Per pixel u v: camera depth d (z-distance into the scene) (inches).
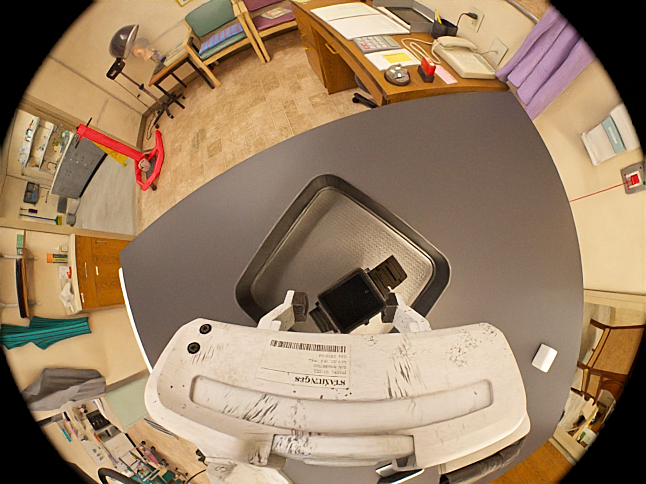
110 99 37.76
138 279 15.98
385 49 17.56
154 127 62.65
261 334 3.96
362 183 13.02
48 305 14.41
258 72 54.79
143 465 37.58
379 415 2.41
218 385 2.85
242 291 12.34
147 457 48.76
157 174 56.90
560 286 9.53
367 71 18.42
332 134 13.52
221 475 10.18
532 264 10.50
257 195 14.08
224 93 56.34
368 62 18.21
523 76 9.33
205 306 14.32
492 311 11.03
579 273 8.81
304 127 50.21
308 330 13.00
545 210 10.33
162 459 54.82
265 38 55.38
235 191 14.40
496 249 11.27
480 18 9.03
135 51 23.28
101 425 44.90
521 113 10.78
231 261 14.12
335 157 13.39
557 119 9.46
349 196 12.82
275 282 13.52
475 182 11.75
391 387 2.78
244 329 4.07
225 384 2.89
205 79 51.38
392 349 3.49
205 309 14.31
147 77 44.30
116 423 20.08
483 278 11.35
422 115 12.57
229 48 41.88
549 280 9.95
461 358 2.98
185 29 33.21
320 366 3.27
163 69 37.44
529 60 6.68
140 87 39.85
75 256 24.03
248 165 14.38
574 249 9.20
